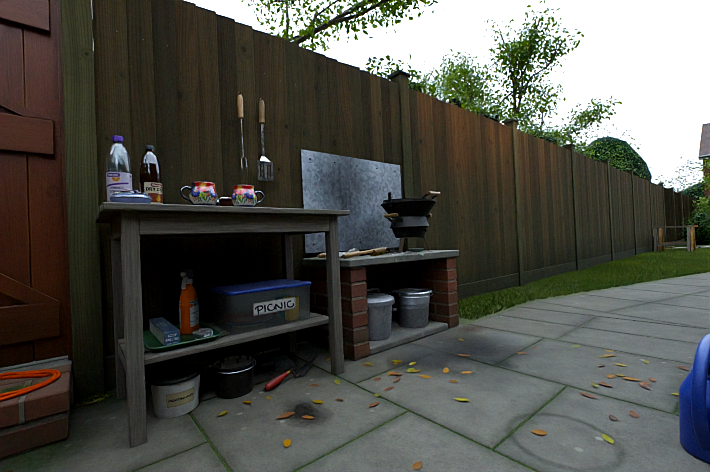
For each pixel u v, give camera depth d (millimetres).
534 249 4059
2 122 1246
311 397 1274
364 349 1673
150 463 921
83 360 1324
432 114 2873
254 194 1278
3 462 950
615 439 932
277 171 1923
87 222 1348
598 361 1497
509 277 3620
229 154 1749
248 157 1813
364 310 1683
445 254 2105
